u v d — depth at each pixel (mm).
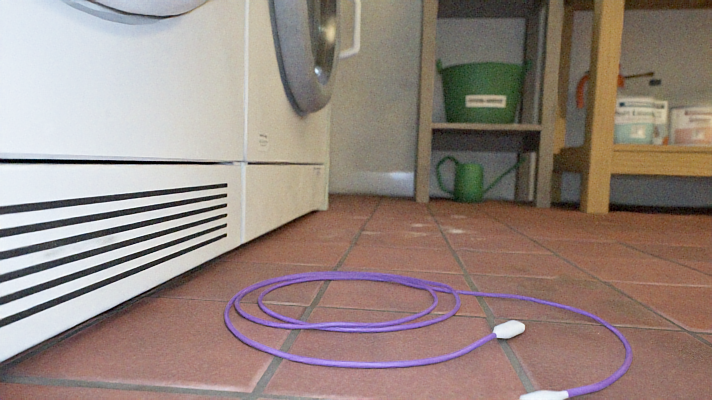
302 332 344
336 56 1033
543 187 1524
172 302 405
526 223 1067
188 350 305
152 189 382
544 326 375
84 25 294
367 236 811
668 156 1336
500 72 1509
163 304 399
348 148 1908
